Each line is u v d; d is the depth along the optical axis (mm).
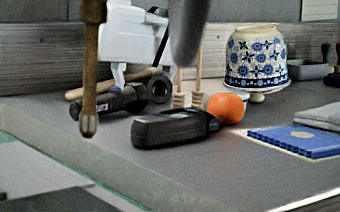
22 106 843
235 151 678
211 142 711
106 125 763
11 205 420
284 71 940
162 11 937
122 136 713
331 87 1185
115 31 854
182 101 857
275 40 922
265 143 714
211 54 1195
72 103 768
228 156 656
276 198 533
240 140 728
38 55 937
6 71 904
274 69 924
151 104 912
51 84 960
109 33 848
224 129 780
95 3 409
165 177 574
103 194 466
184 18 241
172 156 643
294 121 841
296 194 546
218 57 1210
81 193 452
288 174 605
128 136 715
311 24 1404
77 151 701
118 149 657
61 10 974
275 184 571
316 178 597
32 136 790
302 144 689
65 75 975
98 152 665
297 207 529
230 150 681
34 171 500
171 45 338
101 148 659
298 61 1335
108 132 728
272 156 667
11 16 917
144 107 857
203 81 1163
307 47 1407
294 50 1375
